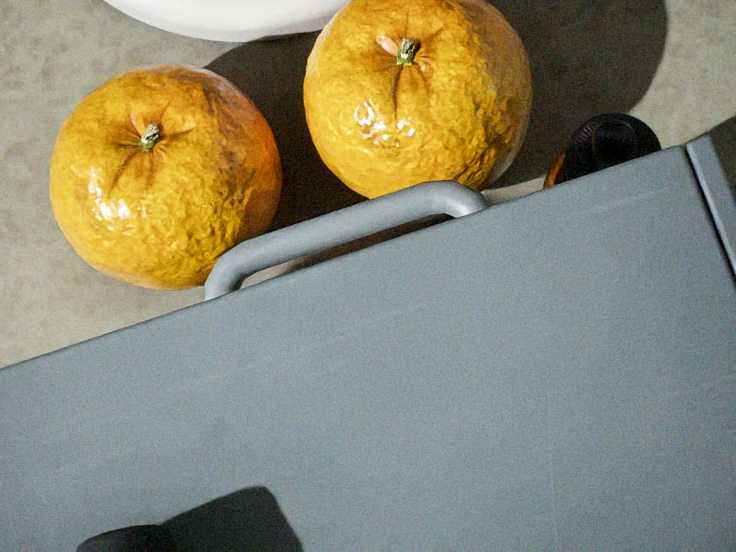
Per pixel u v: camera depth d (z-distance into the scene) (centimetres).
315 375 40.8
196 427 40.8
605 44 66.3
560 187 41.2
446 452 40.1
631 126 55.0
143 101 61.7
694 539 39.2
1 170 67.4
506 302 40.8
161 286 62.9
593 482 39.7
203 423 40.8
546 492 39.8
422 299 41.0
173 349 41.2
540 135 65.8
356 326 41.0
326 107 61.6
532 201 41.2
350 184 63.0
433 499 39.9
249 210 61.8
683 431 39.8
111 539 38.5
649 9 66.5
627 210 41.0
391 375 40.6
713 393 39.9
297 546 40.0
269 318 41.2
